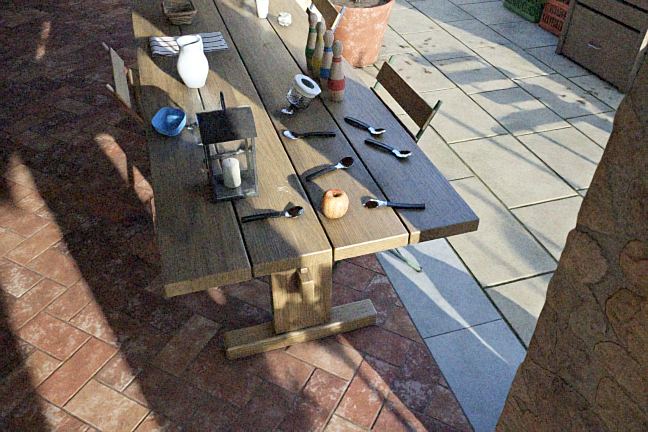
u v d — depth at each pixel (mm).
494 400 1931
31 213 2734
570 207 2799
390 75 2098
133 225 2663
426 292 2330
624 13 3665
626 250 1054
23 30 4643
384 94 3773
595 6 3889
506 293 2330
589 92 3801
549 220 2715
